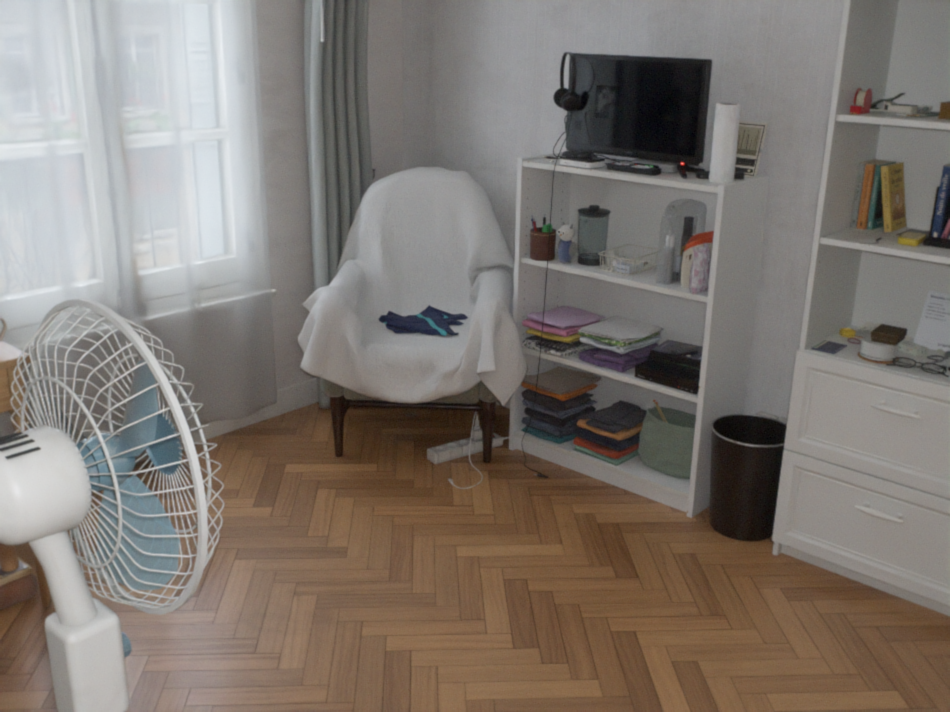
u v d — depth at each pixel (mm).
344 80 3647
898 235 2642
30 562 2804
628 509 3172
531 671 2376
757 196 2950
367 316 3605
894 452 2586
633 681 2346
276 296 3743
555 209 3445
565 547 2937
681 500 3161
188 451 1003
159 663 2380
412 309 3677
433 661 2406
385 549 2907
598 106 3128
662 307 3340
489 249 3635
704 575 2802
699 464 3076
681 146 2965
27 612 2571
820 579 2792
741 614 2620
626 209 3345
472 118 3768
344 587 2710
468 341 3270
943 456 2503
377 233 3650
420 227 3659
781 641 2509
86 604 1134
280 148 3600
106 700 1168
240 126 3393
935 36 2594
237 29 3304
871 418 2607
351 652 2434
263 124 3521
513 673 2367
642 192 3287
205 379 3549
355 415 3878
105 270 3121
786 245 3037
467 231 3639
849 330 2835
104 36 2944
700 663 2417
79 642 1122
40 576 2563
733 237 2895
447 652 2441
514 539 2977
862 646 2494
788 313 3085
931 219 2708
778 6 2882
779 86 2936
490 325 3227
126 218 3151
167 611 1122
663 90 2961
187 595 1080
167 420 1166
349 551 2893
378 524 3050
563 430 3470
